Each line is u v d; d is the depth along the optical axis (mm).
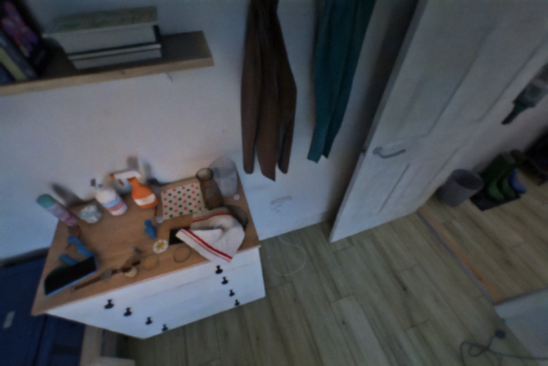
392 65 1071
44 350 947
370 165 1236
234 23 757
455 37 815
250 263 1091
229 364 1421
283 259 1831
